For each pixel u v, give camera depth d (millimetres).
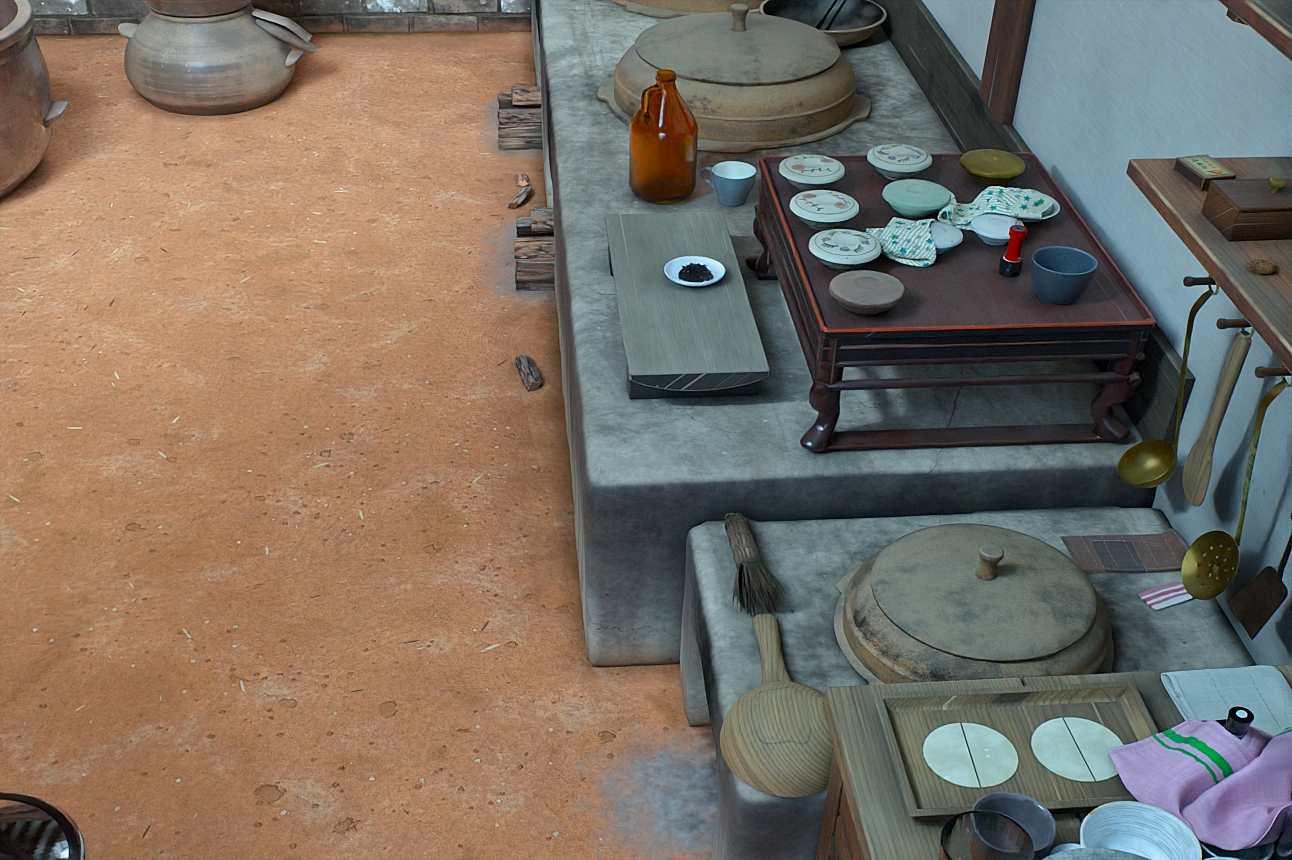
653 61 3171
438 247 3612
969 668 1876
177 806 2179
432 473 2862
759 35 3222
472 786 2225
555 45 3605
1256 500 1980
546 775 2247
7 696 2351
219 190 3834
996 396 2384
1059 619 1916
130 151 4012
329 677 2404
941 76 3265
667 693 2395
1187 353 2003
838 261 2205
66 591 2557
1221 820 1398
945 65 3232
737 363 2286
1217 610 2088
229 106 4194
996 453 2255
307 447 2921
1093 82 2473
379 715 2339
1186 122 2140
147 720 2317
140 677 2393
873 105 3351
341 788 2215
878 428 2301
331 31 4765
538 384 3110
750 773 1791
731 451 2240
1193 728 1498
